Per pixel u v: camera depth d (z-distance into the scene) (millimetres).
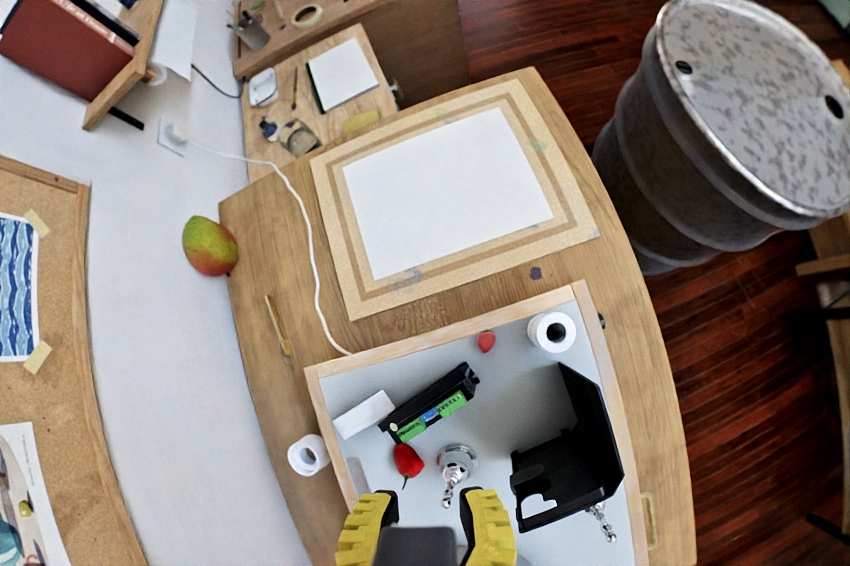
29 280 257
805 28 886
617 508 328
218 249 551
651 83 517
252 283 620
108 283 389
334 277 572
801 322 879
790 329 899
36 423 218
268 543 476
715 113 431
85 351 310
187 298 548
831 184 331
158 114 567
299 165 627
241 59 892
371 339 540
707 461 953
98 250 383
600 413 229
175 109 626
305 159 625
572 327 317
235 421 552
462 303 509
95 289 364
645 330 426
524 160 497
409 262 526
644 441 400
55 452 226
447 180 527
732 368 983
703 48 443
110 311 380
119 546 240
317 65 824
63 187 322
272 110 857
